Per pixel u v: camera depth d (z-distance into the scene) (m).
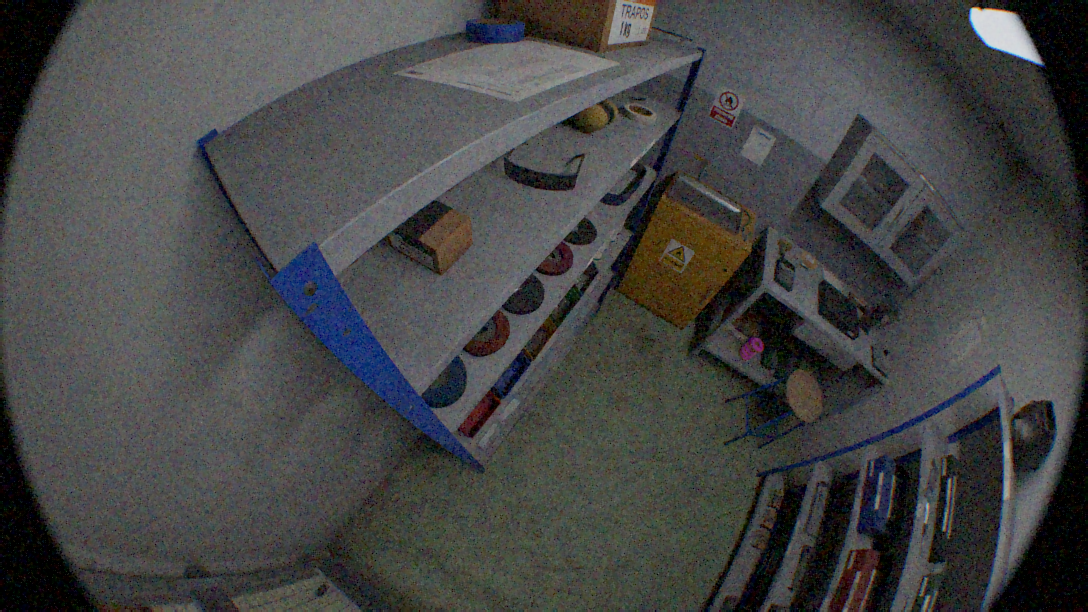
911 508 0.512
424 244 0.429
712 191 1.721
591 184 0.646
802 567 0.806
